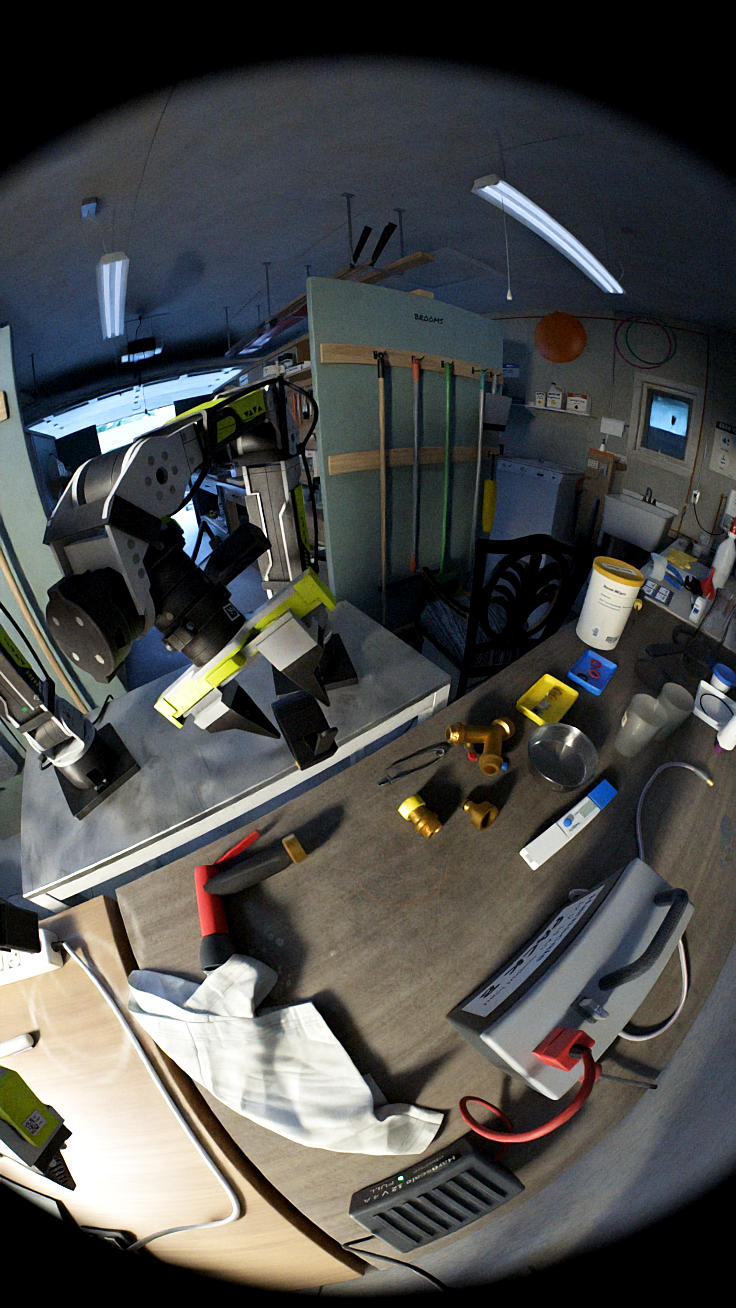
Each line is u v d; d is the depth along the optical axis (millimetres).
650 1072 117
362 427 1267
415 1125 136
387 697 583
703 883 275
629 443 2215
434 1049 208
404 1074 188
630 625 735
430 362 1199
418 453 1472
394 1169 93
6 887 895
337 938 309
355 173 437
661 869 311
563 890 325
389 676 622
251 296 1878
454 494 1773
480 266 1364
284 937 309
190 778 467
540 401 2582
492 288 1762
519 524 2976
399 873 366
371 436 1315
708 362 1132
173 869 362
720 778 388
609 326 1635
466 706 563
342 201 671
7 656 256
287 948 299
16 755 1017
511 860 365
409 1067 194
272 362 1920
